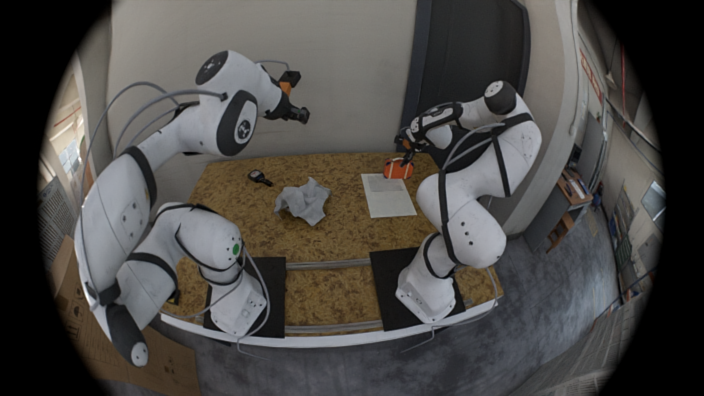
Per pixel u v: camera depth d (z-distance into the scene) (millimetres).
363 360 1067
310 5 682
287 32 774
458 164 1514
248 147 1202
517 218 1460
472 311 615
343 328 568
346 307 637
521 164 337
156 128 923
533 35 607
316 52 879
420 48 886
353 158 1222
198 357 873
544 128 932
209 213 361
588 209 2215
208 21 579
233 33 699
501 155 355
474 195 426
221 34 678
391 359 1070
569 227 1280
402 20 777
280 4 646
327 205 952
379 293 650
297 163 1166
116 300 82
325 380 955
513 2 443
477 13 680
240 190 994
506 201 1448
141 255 211
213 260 322
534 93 929
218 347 988
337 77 991
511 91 356
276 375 938
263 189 1006
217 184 1019
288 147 1250
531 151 326
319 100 1071
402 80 1031
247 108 291
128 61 353
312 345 541
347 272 729
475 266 377
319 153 1311
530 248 1653
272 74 923
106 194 87
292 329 555
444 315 580
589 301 836
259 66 365
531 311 1172
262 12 656
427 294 560
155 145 225
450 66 978
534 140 319
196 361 840
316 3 678
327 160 1196
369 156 1245
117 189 105
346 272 729
